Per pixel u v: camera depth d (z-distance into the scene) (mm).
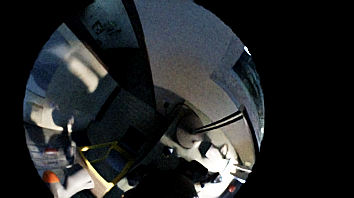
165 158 289
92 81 739
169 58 190
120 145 1106
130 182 79
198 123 271
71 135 888
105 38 1627
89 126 1364
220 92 131
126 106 1248
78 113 765
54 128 522
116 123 1215
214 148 217
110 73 959
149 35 133
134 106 1214
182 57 152
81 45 283
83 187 176
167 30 89
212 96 177
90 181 269
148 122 1101
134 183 77
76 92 601
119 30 1093
